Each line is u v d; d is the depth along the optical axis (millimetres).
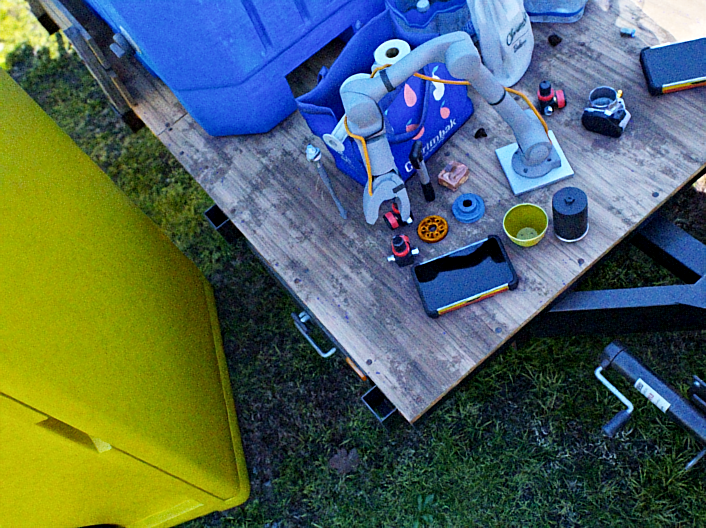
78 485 1859
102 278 1799
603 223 1714
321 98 1797
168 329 2079
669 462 1919
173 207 2856
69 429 1582
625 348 1717
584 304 1717
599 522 1935
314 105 1744
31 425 1472
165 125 2267
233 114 2062
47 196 1689
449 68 1466
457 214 1812
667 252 1797
